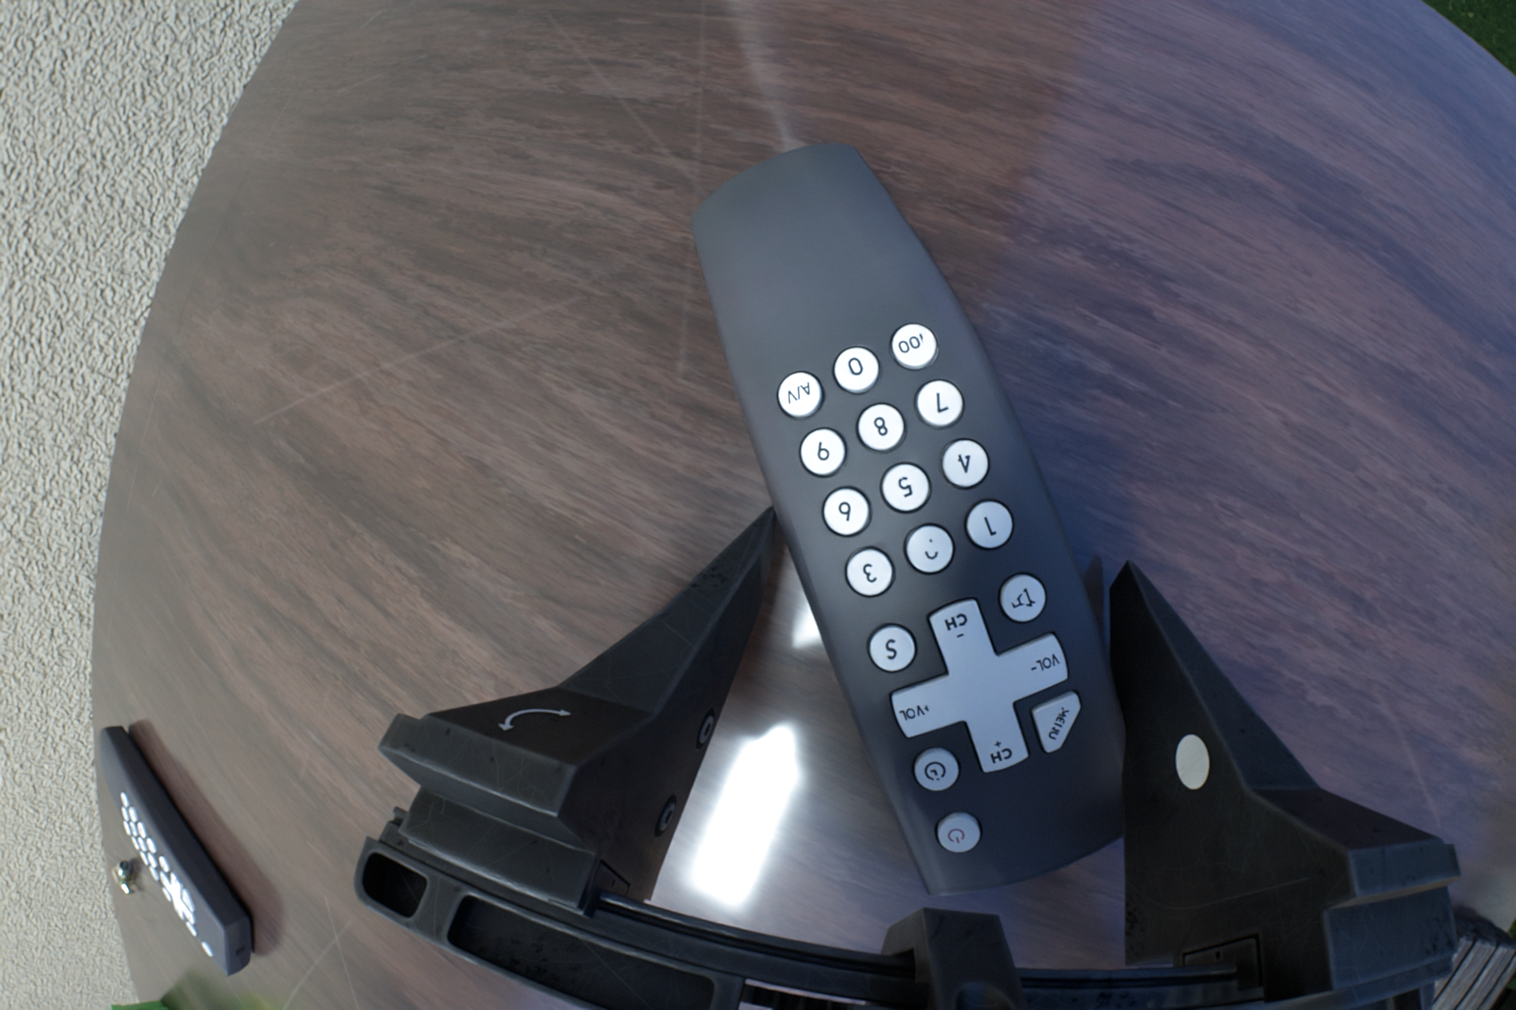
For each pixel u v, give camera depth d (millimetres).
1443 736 93
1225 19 117
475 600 160
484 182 170
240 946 180
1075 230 128
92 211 265
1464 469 96
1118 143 125
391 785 166
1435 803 91
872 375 113
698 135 152
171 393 219
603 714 75
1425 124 98
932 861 108
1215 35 118
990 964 50
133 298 332
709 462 146
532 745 61
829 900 132
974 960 51
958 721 108
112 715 235
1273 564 112
